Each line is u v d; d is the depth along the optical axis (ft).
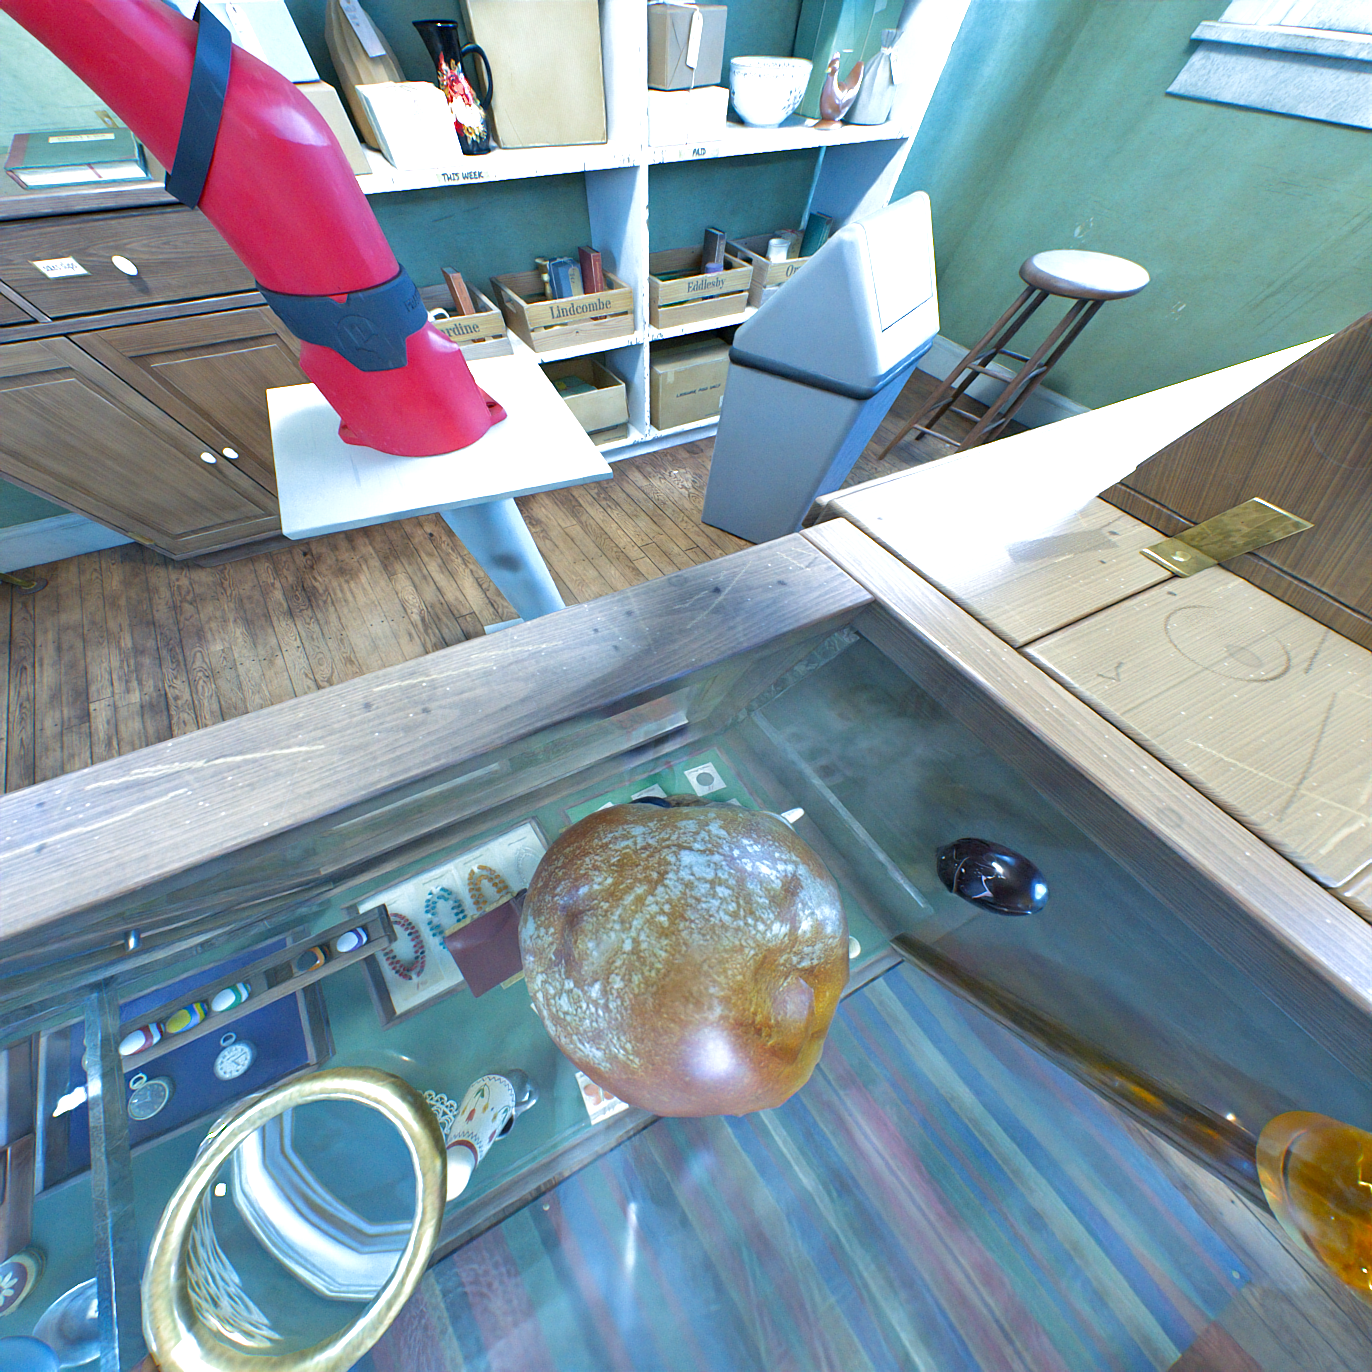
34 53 2.144
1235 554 0.681
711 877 0.311
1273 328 3.889
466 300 3.368
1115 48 3.746
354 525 1.233
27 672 3.750
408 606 4.167
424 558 4.476
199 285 2.531
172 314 2.594
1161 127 3.780
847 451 3.395
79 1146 1.493
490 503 1.690
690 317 3.994
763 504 4.012
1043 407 5.557
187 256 2.412
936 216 4.874
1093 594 0.678
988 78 3.868
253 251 0.865
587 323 3.674
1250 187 3.602
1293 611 0.666
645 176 2.898
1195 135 3.671
